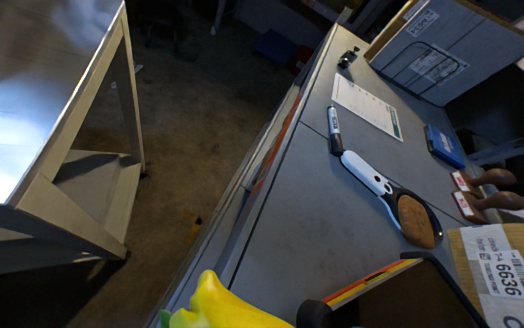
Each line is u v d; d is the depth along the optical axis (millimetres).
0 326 685
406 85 699
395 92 654
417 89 695
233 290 192
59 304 740
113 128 1157
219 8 2066
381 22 2023
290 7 2252
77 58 292
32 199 212
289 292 209
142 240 913
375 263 267
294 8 2242
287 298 205
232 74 1868
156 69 1544
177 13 1615
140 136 774
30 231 266
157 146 1195
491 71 616
